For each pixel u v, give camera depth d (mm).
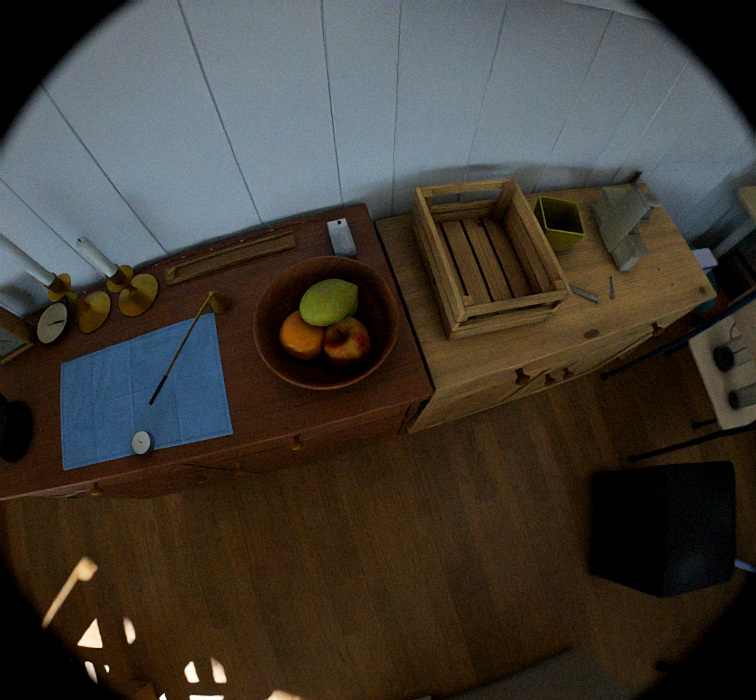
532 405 1324
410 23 365
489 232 707
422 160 618
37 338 566
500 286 664
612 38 406
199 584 1082
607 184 809
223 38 320
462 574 1117
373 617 1065
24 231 432
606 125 604
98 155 392
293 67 389
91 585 1040
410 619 1062
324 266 549
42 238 464
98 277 611
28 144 318
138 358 554
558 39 409
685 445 975
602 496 1143
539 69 463
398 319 505
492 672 982
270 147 502
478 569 1122
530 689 849
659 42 407
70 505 1147
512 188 622
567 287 549
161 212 539
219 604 1061
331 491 1216
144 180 467
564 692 766
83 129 346
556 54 437
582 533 1154
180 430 514
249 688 948
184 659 971
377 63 415
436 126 549
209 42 319
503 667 987
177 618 1029
